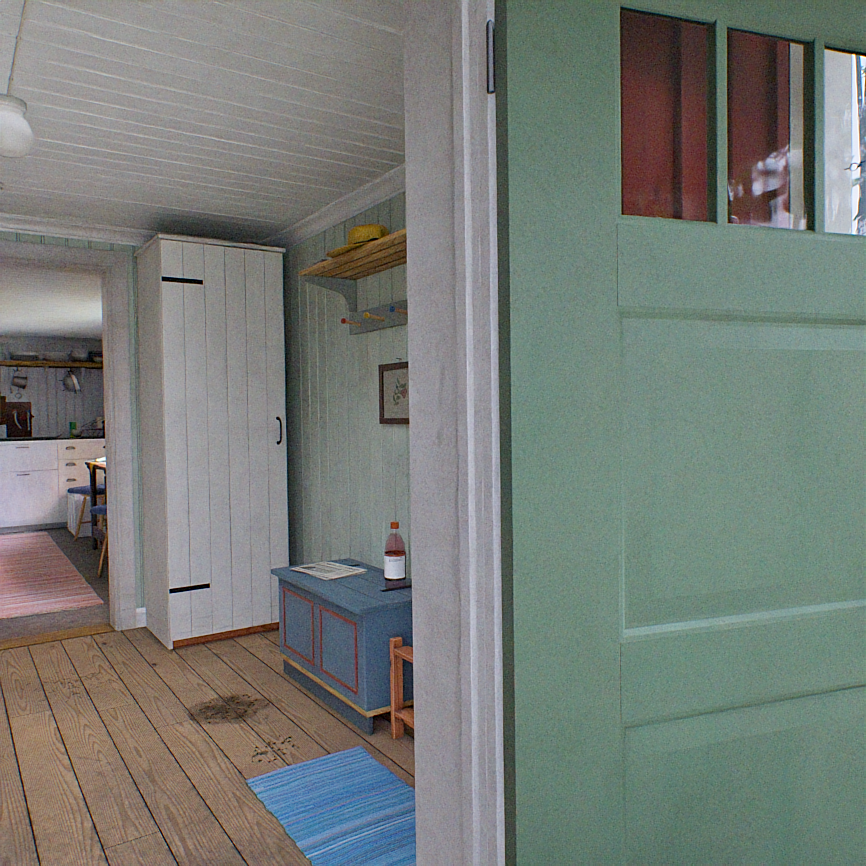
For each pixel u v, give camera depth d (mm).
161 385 3538
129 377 3896
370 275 3280
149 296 3690
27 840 1976
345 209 3413
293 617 3093
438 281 1253
